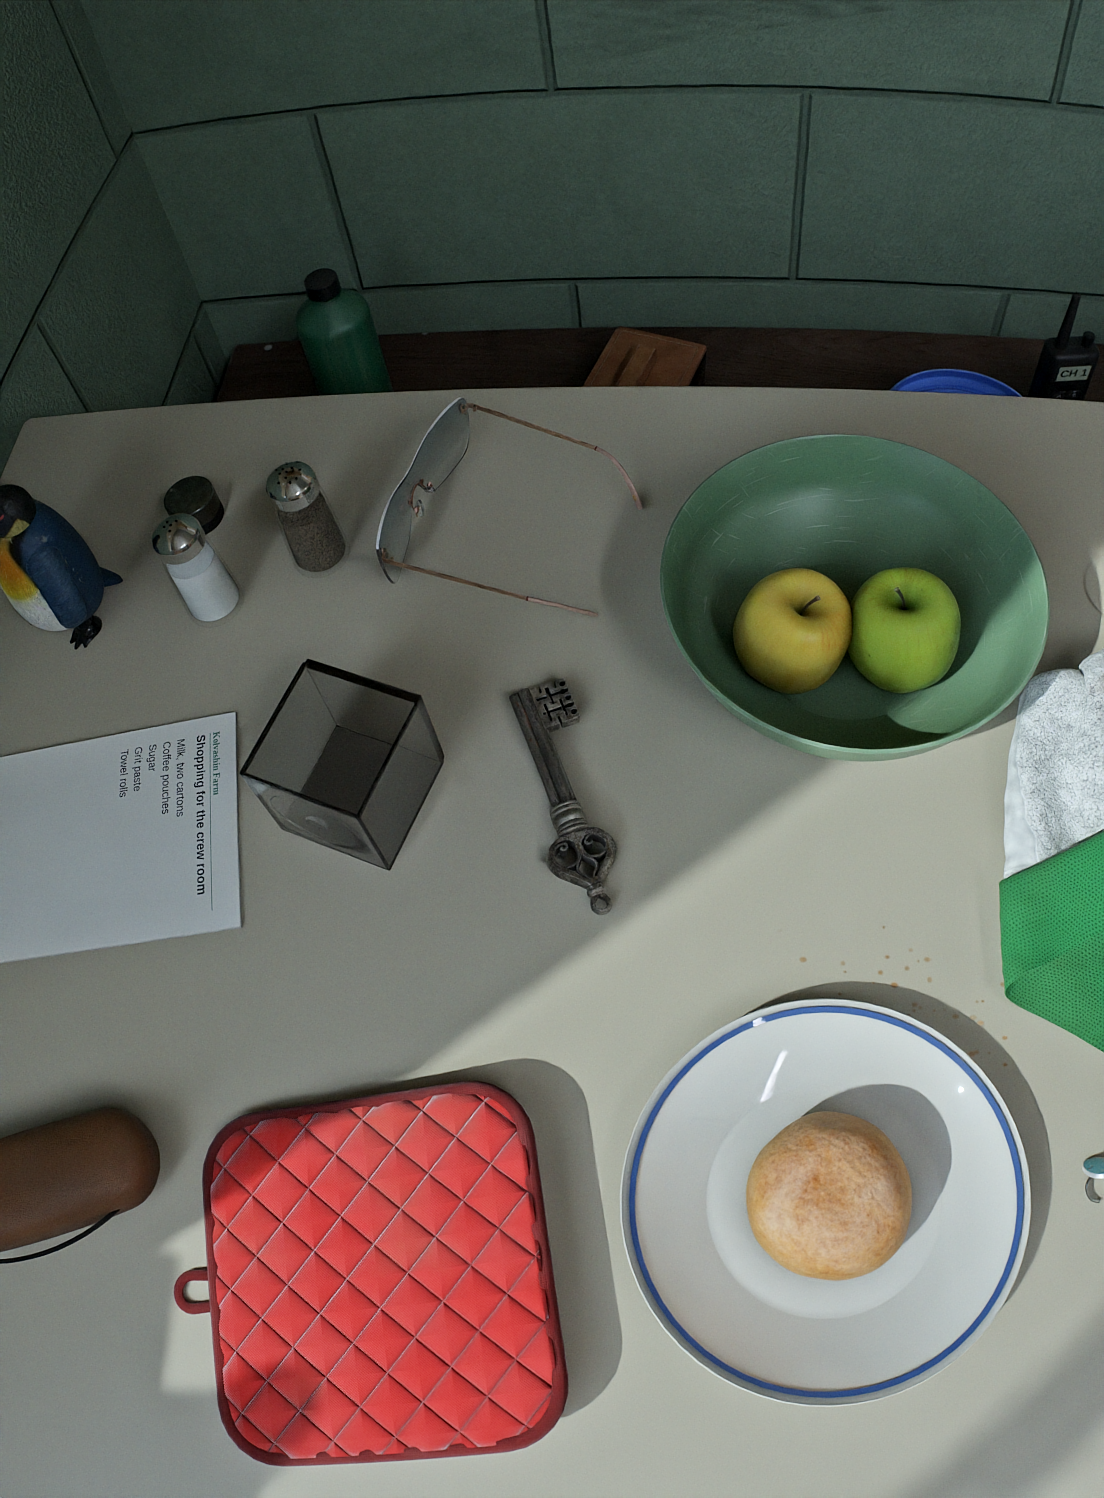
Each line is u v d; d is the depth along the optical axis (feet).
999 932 1.995
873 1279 1.725
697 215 3.724
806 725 2.157
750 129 3.385
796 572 2.123
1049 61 3.004
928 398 2.606
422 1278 1.734
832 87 3.207
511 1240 1.739
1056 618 2.293
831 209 3.644
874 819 2.121
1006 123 3.236
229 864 2.177
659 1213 1.785
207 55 3.189
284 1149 1.873
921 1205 1.773
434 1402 1.640
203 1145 1.934
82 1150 1.817
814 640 2.057
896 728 2.137
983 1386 1.635
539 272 4.007
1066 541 2.383
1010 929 1.926
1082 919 1.925
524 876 2.128
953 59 3.055
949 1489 1.563
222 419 2.768
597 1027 1.984
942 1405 1.629
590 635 2.363
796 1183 1.672
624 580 2.421
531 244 3.890
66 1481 1.657
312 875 2.164
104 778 2.292
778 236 3.775
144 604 2.510
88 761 2.315
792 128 3.364
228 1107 1.964
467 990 2.035
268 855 2.192
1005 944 1.922
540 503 2.540
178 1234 1.860
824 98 3.248
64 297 3.163
